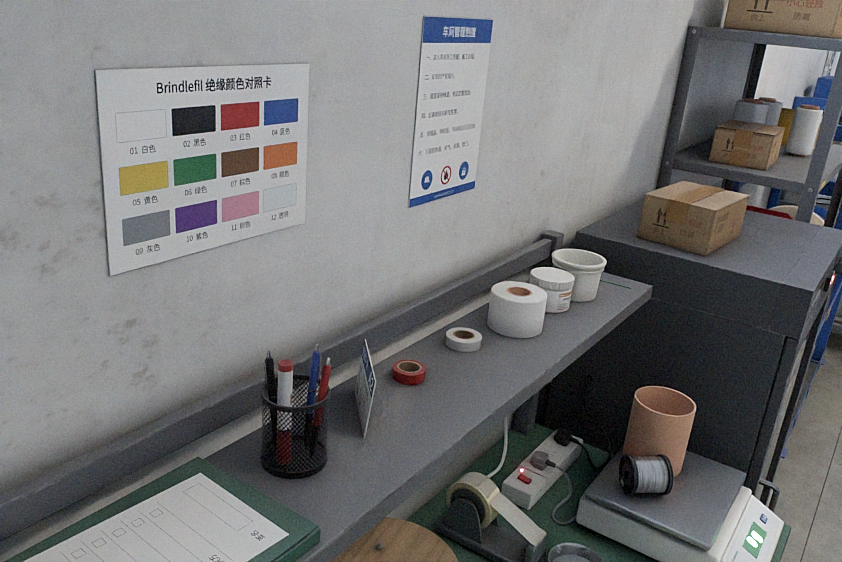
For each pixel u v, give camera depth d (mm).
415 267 1291
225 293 932
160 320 858
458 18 1190
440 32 1159
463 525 1451
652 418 1518
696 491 1524
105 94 723
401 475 911
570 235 1864
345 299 1146
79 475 777
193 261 875
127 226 784
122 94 738
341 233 1094
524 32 1387
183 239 851
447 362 1203
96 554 718
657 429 1519
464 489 1440
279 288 1013
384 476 906
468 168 1346
